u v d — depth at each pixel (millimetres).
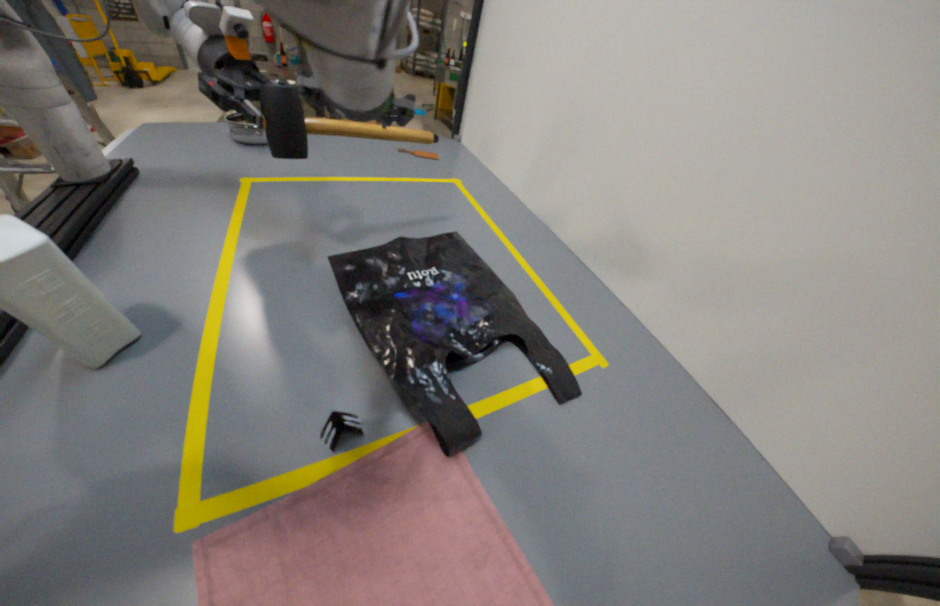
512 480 330
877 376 302
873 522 309
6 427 217
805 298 363
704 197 462
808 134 327
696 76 430
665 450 405
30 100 335
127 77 2853
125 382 286
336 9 90
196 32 325
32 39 319
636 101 532
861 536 320
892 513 293
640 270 597
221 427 289
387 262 528
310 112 2377
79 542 186
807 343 367
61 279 224
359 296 469
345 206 660
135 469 236
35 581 166
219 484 253
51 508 193
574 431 395
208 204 547
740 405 460
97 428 246
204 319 372
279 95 337
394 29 105
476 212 796
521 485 328
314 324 414
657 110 500
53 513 191
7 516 182
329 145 898
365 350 406
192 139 731
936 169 236
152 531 210
